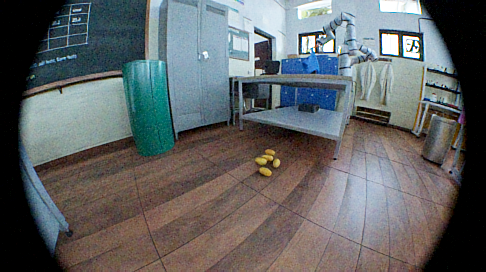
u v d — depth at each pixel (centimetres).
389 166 84.9
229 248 43.9
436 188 43.1
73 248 24.0
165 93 118.9
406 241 27.2
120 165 96.8
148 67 94.0
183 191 75.1
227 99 196.7
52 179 56.8
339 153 117.0
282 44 338.8
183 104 151.0
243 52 248.3
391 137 156.8
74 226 33.6
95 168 86.9
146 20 115.9
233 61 239.4
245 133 178.4
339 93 296.3
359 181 74.9
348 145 134.3
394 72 181.4
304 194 71.4
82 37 70.4
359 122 253.1
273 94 375.8
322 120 153.6
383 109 224.1
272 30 293.8
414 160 85.3
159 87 108.6
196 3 117.9
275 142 147.8
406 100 176.8
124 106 134.7
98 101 109.0
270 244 45.1
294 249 41.7
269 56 342.4
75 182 63.6
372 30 182.8
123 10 91.1
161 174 90.1
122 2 85.2
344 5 197.5
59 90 67.7
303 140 152.1
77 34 64.5
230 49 225.0
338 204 60.2
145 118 105.3
